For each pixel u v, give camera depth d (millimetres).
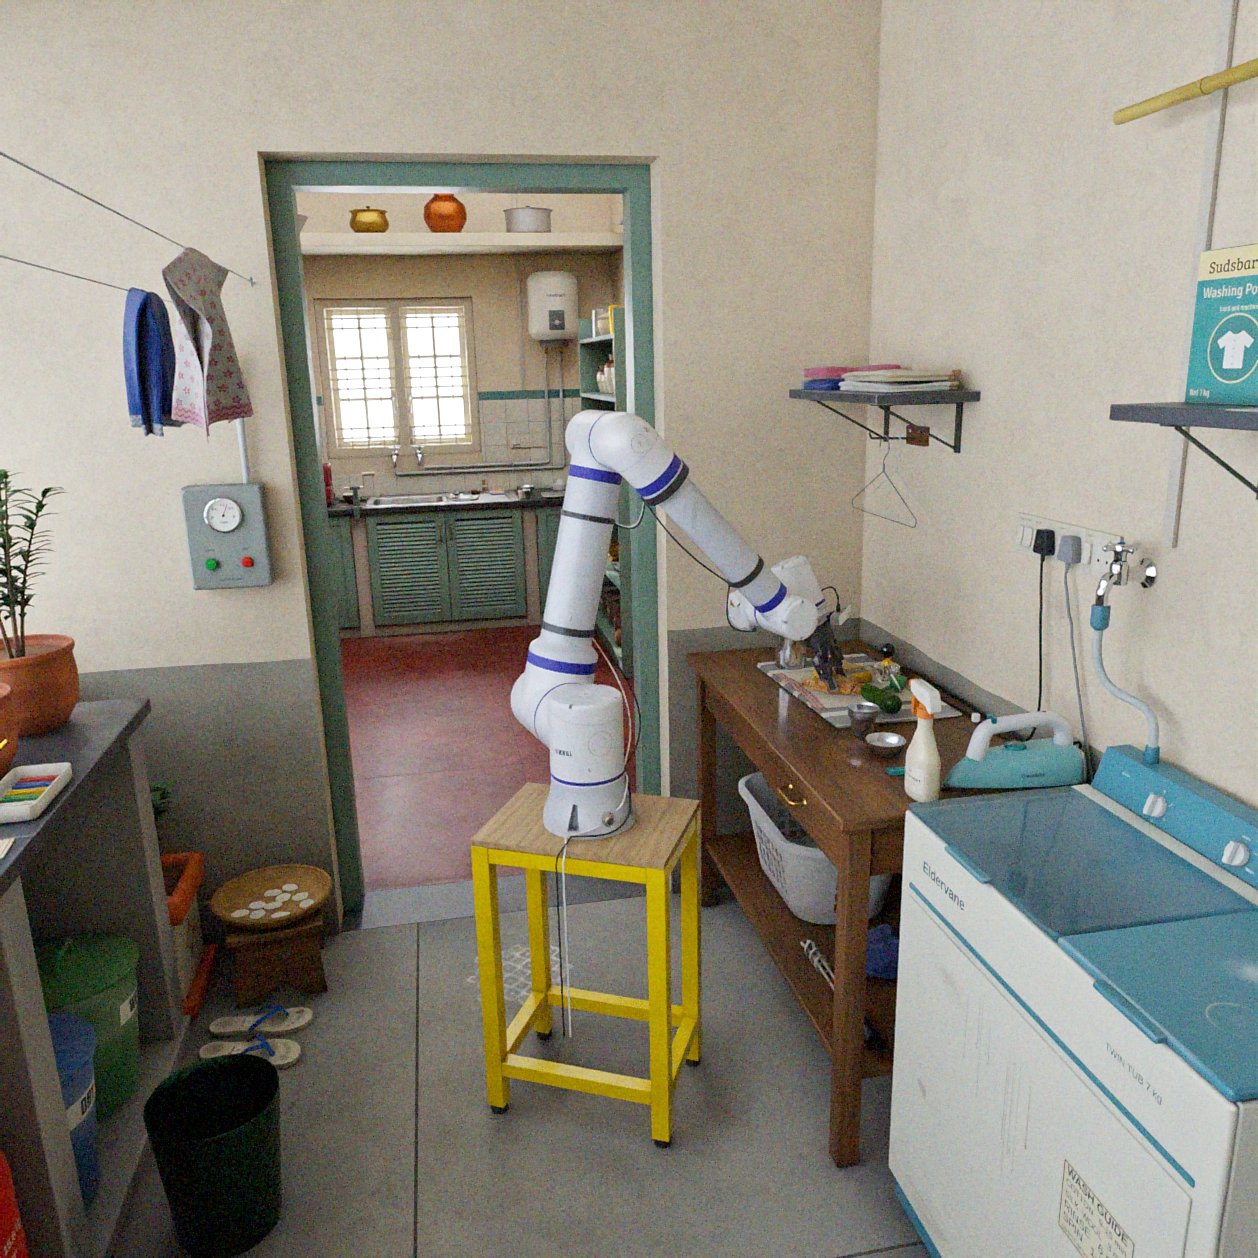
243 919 2704
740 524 2982
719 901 3174
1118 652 1943
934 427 2586
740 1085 2364
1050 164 2042
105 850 2356
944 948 1710
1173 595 1786
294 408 2782
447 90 2556
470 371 6742
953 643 2569
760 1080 2379
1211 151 1615
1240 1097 1094
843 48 2713
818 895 2577
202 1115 2060
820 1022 2233
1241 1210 1131
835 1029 2065
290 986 2789
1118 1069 1278
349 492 6730
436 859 3491
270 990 2709
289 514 2732
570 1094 2349
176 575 2715
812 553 3047
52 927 2376
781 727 2373
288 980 2719
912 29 2552
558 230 6585
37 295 2494
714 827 3081
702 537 2197
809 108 2734
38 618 2675
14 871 1595
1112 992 1271
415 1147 2201
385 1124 2269
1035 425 2156
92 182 2458
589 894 3235
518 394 6785
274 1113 1945
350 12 2474
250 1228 1940
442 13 2513
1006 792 1988
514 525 6420
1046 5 2018
